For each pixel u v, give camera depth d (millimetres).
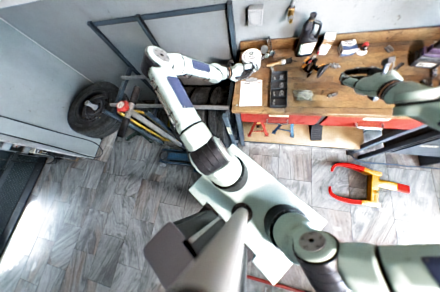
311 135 1419
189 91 1349
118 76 1633
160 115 2149
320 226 547
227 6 820
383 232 1295
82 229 1871
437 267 235
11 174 2258
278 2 803
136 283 1567
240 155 684
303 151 1619
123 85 1340
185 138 480
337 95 861
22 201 2167
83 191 2032
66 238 1878
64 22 1104
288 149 1657
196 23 971
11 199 2177
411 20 793
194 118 484
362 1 749
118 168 2028
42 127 1408
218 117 1211
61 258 1814
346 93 854
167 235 329
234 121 1685
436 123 322
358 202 1329
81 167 2159
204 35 1041
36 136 1406
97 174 2068
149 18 961
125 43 1203
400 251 277
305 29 822
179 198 1740
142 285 1550
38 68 1376
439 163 1253
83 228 1872
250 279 1385
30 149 1925
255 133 1560
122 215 1819
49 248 1885
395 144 1106
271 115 983
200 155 470
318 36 921
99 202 1934
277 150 1678
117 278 1619
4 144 1721
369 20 820
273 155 1670
